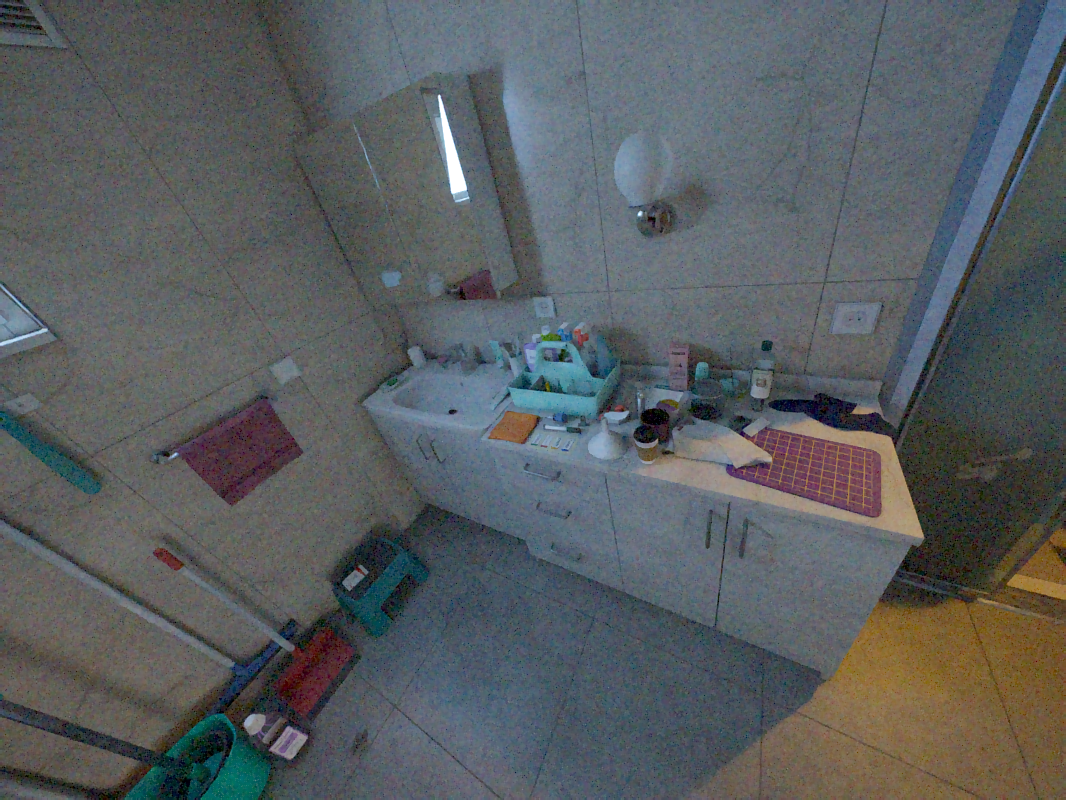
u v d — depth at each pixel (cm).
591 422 120.2
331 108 136.1
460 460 156.2
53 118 93.4
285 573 154.3
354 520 180.2
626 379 137.2
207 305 123.5
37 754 101.6
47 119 92.6
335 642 162.7
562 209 115.9
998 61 63.6
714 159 90.3
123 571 112.6
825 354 103.4
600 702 124.9
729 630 123.7
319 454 161.8
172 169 112.9
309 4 117.2
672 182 97.3
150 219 110.0
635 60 86.7
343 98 131.1
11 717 83.6
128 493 111.8
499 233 126.2
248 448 129.8
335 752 129.6
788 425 100.1
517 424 126.8
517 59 98.2
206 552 130.1
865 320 93.5
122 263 106.0
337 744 131.4
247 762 120.7
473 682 138.2
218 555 133.3
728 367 119.5
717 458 94.3
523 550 181.2
